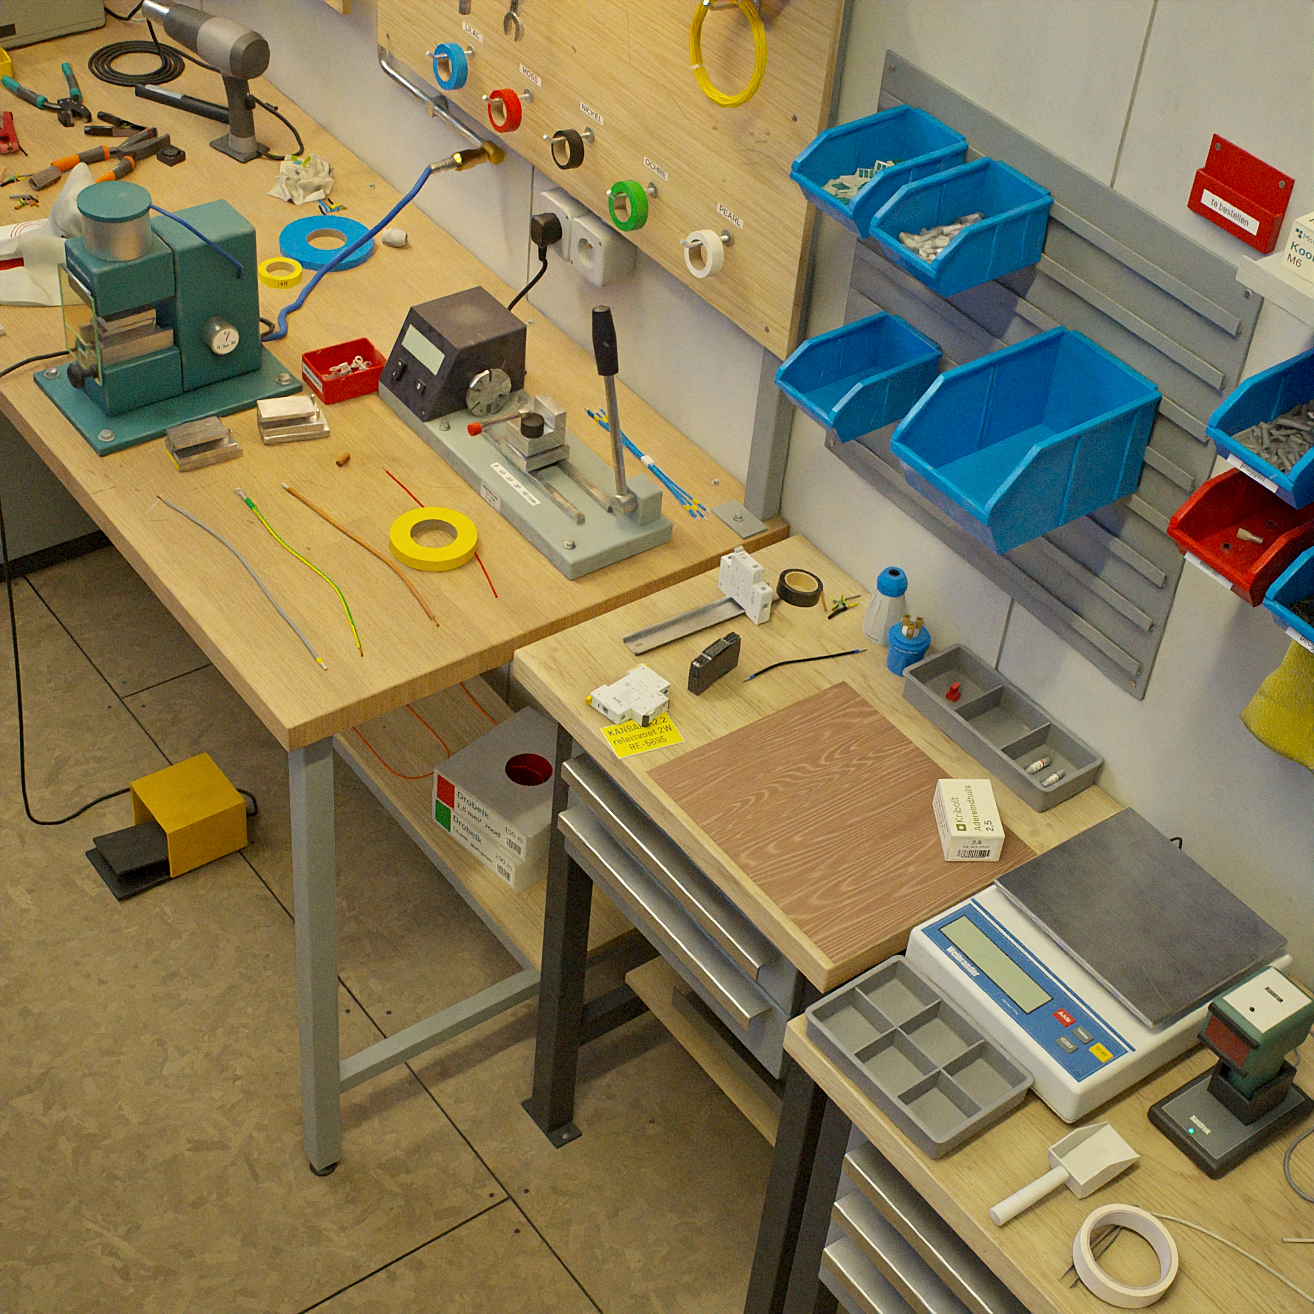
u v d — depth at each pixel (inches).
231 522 109.59
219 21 132.74
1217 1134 85.12
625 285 118.49
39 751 146.45
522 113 116.91
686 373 116.62
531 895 129.39
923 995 89.38
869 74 96.76
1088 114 87.08
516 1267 119.95
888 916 93.29
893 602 105.30
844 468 108.17
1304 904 92.48
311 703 100.24
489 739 131.93
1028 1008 86.80
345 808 144.86
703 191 106.11
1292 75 78.50
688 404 117.48
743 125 101.79
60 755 146.33
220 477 112.25
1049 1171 84.14
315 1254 119.51
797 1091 100.57
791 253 102.16
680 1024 122.05
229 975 133.52
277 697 100.35
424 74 123.86
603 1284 119.60
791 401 99.50
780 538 113.48
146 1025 130.17
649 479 110.22
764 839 96.10
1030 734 100.63
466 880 129.93
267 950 135.24
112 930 135.41
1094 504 89.95
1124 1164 83.56
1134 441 88.75
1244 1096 85.15
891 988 90.15
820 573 110.46
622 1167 125.43
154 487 111.18
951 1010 88.19
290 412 114.19
